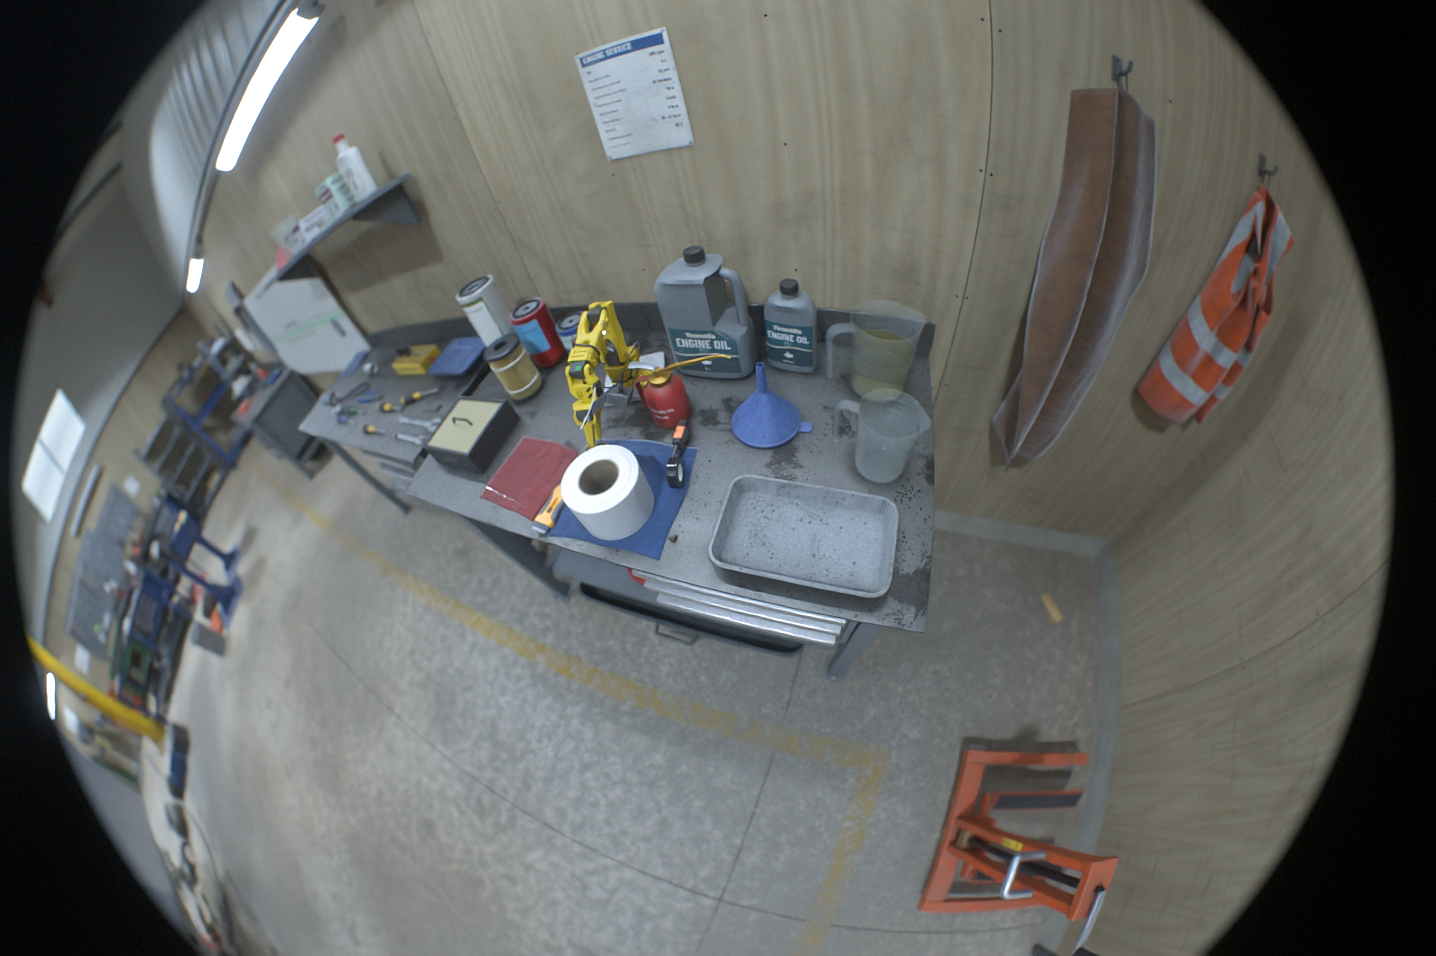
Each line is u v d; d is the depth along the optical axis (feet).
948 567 4.839
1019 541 4.709
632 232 3.053
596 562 5.179
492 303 3.349
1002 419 3.042
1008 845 1.738
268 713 4.896
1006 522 4.500
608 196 2.801
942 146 1.742
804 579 2.203
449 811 3.920
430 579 6.241
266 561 7.617
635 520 2.505
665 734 4.368
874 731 3.940
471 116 2.250
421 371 4.428
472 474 3.195
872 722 4.005
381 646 5.604
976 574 4.686
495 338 3.586
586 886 3.284
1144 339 1.944
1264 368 1.116
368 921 2.486
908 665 4.281
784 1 1.257
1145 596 2.912
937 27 1.090
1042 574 4.414
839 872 3.044
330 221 2.779
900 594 2.047
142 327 5.627
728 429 2.931
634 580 4.943
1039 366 2.193
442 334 4.814
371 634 5.772
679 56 1.727
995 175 1.729
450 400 3.940
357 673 5.341
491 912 2.991
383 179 2.854
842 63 1.525
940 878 2.427
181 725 4.190
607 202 2.852
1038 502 3.973
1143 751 2.005
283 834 3.207
